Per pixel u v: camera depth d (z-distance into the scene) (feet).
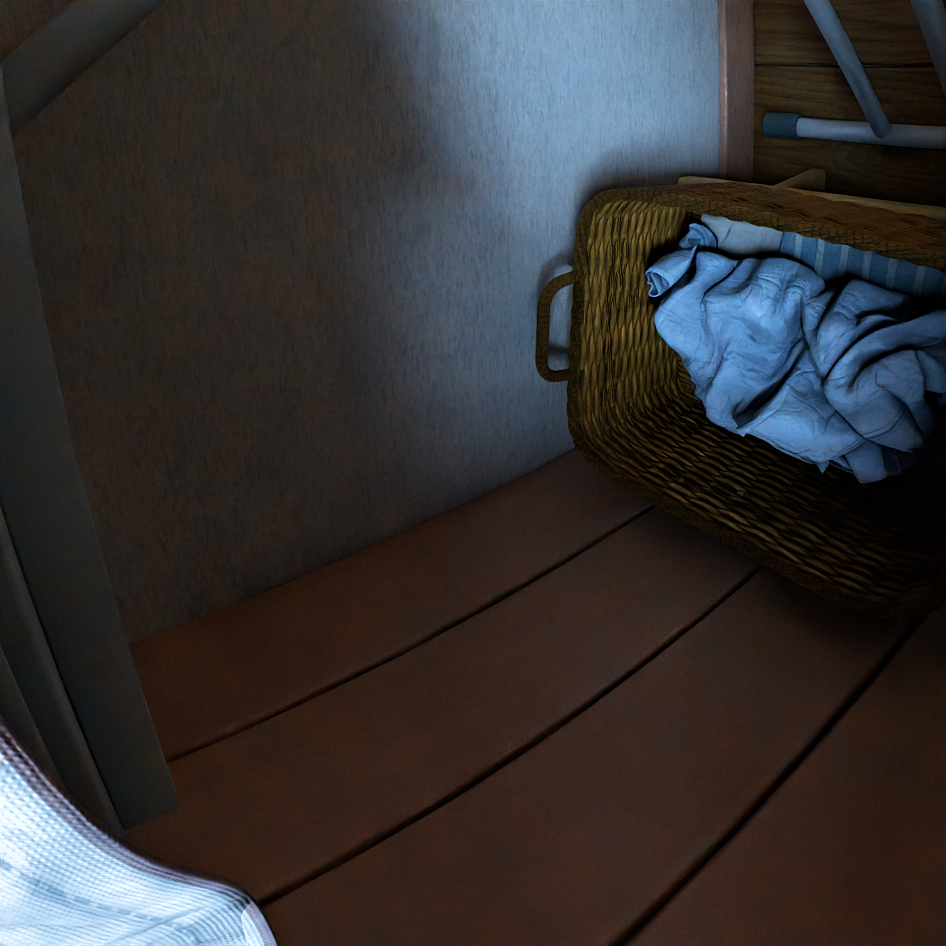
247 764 1.388
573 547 1.960
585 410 2.131
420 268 1.947
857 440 1.446
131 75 1.459
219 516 1.828
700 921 0.953
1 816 0.200
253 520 1.882
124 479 1.674
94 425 1.607
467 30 1.838
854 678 1.330
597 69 2.108
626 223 1.955
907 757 1.143
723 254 1.974
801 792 1.119
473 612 1.784
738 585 1.708
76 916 0.235
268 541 1.922
